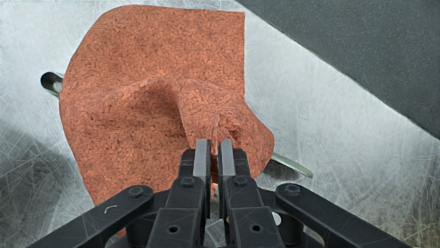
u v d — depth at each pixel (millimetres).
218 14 236
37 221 235
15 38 237
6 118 236
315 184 239
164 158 212
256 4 1097
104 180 209
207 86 181
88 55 213
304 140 239
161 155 211
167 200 107
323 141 239
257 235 84
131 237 111
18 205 235
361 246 86
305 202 105
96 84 210
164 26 233
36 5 237
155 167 211
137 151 207
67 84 205
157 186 214
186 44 235
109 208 103
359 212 239
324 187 239
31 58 237
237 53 236
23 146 236
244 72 236
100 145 200
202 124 172
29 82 236
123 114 191
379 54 1102
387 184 240
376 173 240
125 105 187
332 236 93
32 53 237
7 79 236
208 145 147
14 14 237
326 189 239
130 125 198
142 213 106
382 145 240
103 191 212
